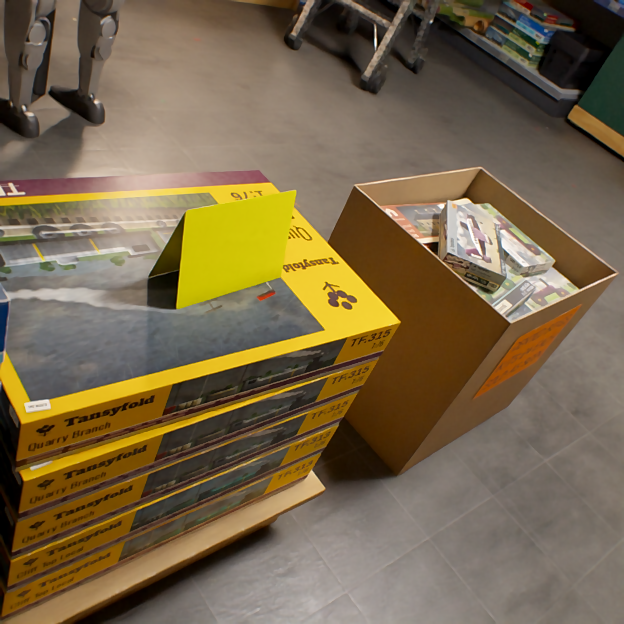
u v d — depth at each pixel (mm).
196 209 706
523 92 3930
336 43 3410
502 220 1482
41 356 639
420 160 2658
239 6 3292
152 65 2422
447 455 1468
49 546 740
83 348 665
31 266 724
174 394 690
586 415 1768
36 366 628
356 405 1405
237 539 1128
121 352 679
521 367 1419
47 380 621
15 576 740
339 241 1334
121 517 799
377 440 1385
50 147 1803
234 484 944
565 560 1363
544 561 1341
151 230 848
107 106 2080
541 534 1393
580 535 1431
